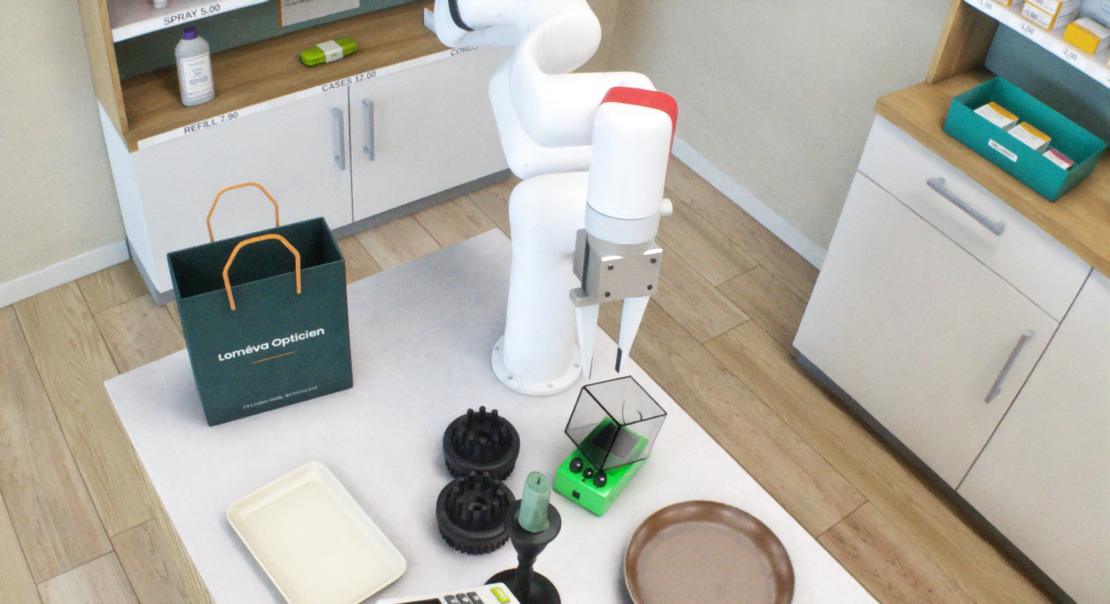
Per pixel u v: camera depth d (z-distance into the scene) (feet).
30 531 6.780
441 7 3.969
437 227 9.827
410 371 4.374
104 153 8.211
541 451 4.120
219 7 7.102
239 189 8.159
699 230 10.207
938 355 7.232
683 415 4.341
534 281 3.946
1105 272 5.721
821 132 9.259
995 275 6.531
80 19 7.285
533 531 3.134
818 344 8.320
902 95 6.859
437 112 9.019
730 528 3.887
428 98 8.841
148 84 7.796
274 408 4.124
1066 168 6.216
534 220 3.727
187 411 4.070
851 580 3.773
